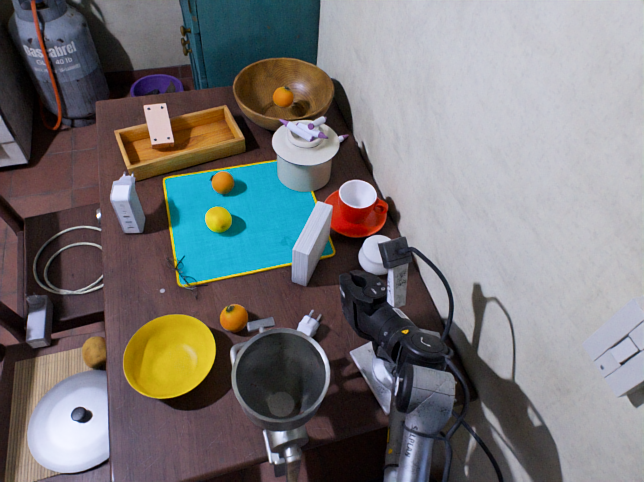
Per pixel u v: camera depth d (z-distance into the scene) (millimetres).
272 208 1248
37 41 2075
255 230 1203
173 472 875
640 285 573
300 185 1270
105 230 1178
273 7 1487
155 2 2410
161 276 1112
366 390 986
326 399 969
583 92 599
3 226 2079
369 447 1643
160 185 1275
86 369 1276
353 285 873
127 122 1409
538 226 725
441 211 1009
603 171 593
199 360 988
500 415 937
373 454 1631
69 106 2331
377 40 1159
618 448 658
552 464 807
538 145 693
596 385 674
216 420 932
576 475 753
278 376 760
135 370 950
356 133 1426
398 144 1154
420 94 1002
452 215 968
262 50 1587
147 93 2619
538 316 766
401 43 1042
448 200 972
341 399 971
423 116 1007
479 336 956
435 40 907
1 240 2037
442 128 942
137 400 945
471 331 983
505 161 772
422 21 940
